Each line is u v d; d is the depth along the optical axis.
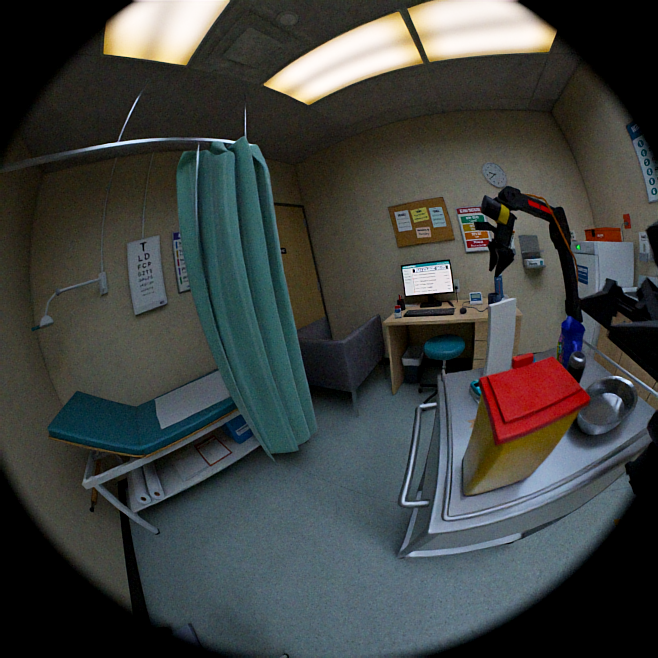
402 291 2.090
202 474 0.759
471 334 1.667
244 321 0.825
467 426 0.277
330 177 2.152
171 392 1.094
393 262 2.060
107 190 0.568
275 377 0.952
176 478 0.644
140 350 1.007
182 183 0.652
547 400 0.084
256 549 0.360
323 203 2.326
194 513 0.515
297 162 2.310
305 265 2.481
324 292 2.697
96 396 0.553
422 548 0.138
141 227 0.982
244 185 0.773
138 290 0.991
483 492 0.113
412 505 0.181
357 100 1.051
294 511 0.708
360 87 0.840
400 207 1.807
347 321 2.610
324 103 1.087
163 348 1.183
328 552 0.375
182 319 1.345
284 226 2.233
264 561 0.279
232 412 0.966
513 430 0.092
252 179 0.774
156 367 1.106
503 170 0.934
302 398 1.062
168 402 0.947
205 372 1.464
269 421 0.937
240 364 0.886
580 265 0.479
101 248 0.670
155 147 0.795
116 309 0.847
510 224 0.332
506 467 0.094
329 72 0.630
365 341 1.713
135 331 0.987
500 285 1.261
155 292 1.117
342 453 1.216
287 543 0.440
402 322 1.549
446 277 1.641
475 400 0.332
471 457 0.161
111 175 0.543
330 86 0.824
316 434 1.487
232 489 0.857
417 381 1.852
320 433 1.493
